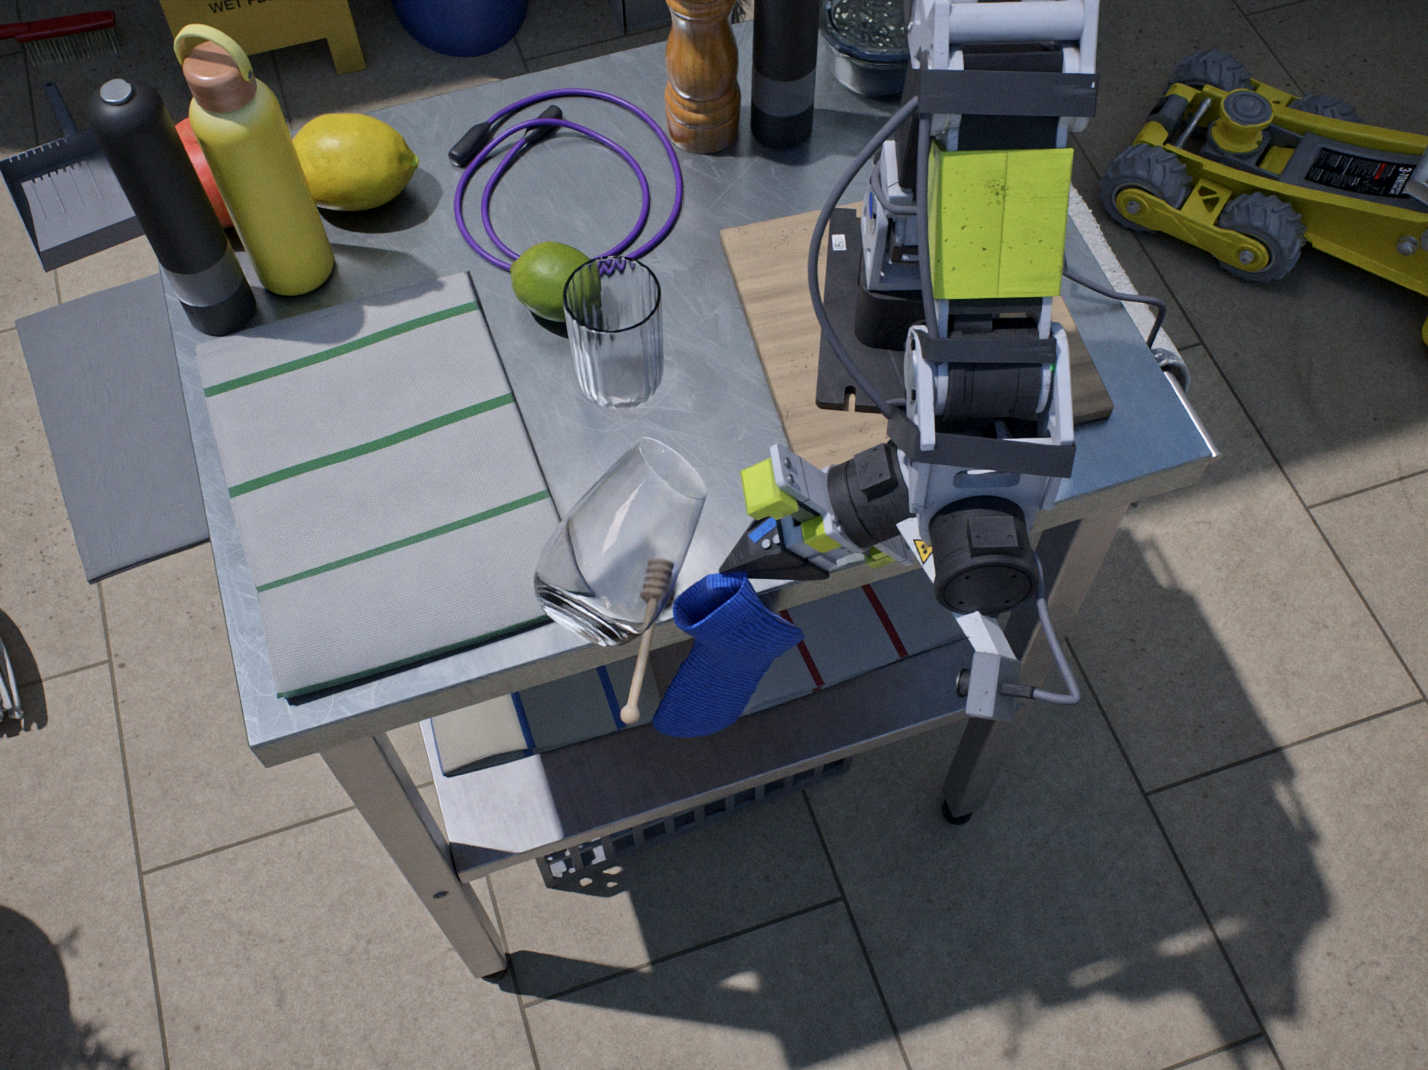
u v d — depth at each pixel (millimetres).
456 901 1391
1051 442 778
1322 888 1745
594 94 1191
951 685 1428
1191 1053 1652
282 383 1048
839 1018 1675
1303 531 1988
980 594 802
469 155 1157
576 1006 1684
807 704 1419
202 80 918
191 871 1766
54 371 2127
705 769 1387
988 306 757
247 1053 1661
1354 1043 1656
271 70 2446
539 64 2448
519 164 1159
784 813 1796
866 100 1190
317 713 926
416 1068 1651
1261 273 2163
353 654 926
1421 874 1752
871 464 846
